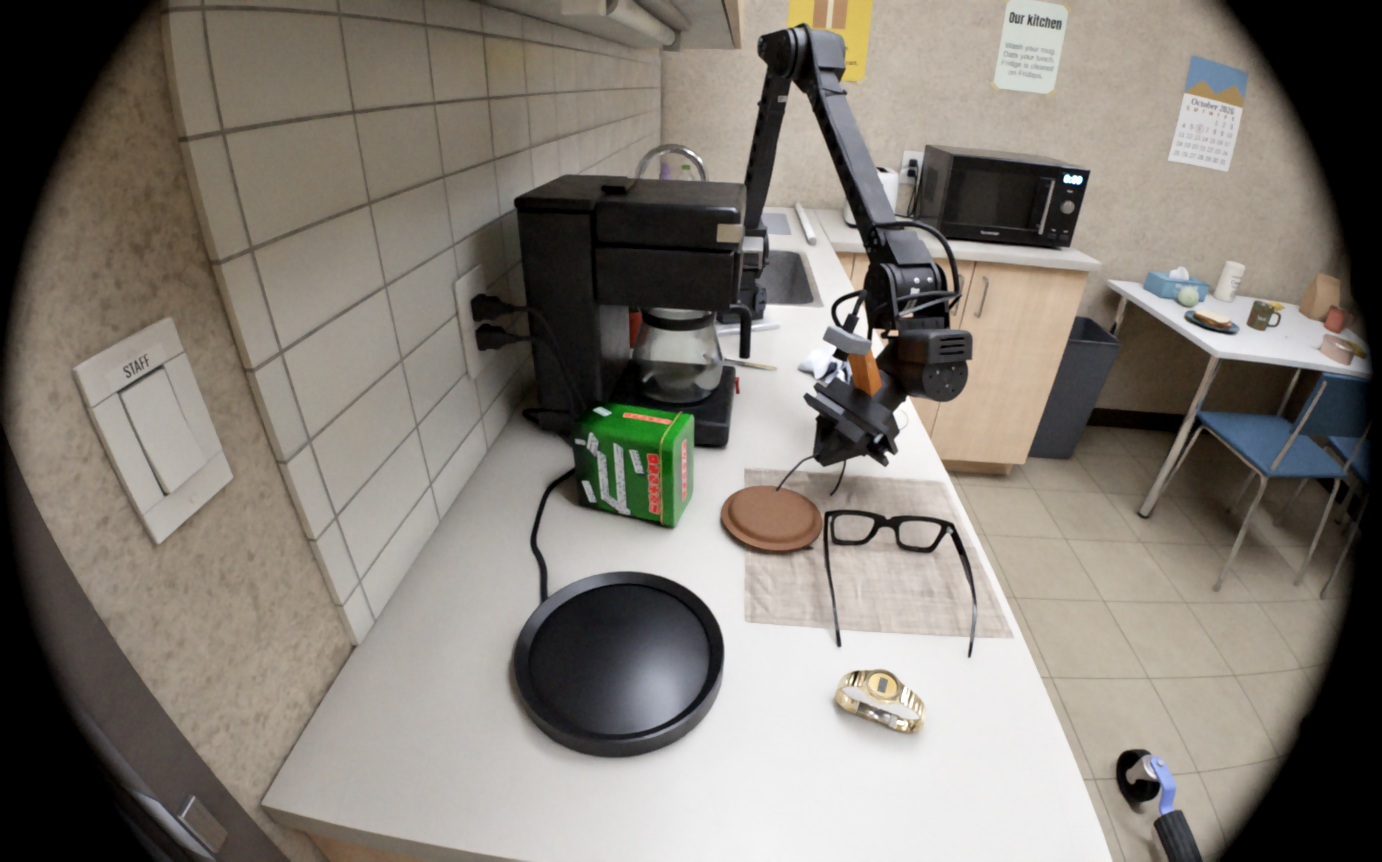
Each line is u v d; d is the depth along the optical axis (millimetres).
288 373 413
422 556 628
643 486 655
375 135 491
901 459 813
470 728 460
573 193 704
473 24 647
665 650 515
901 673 516
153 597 310
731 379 922
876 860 380
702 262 690
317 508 456
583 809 409
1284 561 1918
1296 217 2154
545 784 424
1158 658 1588
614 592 571
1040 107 2111
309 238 423
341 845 444
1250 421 1893
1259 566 1903
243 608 386
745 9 2052
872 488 752
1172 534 2070
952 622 565
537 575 610
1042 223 1871
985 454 2275
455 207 657
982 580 614
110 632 278
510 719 469
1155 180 2186
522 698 471
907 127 2205
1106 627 1698
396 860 444
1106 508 2208
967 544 663
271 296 389
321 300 444
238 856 349
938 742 457
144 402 295
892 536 673
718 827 401
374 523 540
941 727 469
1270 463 1657
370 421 525
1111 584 1854
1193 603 1768
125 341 281
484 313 709
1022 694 494
